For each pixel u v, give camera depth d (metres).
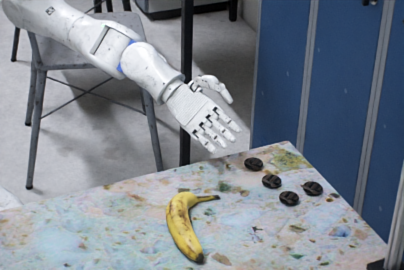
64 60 2.702
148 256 1.460
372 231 1.532
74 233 1.505
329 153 2.359
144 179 1.644
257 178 1.657
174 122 3.252
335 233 1.524
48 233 1.503
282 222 1.547
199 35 3.866
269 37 2.580
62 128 3.197
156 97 1.688
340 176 2.324
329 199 1.607
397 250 1.394
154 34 3.863
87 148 3.091
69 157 3.041
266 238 1.508
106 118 3.263
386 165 2.089
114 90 3.439
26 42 3.768
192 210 1.569
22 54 3.674
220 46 3.782
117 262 1.445
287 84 2.526
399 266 1.420
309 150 2.472
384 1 1.959
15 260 1.441
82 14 1.803
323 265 1.453
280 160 1.710
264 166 1.691
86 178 2.940
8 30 3.862
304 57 2.391
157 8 3.940
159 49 3.743
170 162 3.033
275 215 1.563
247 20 3.961
